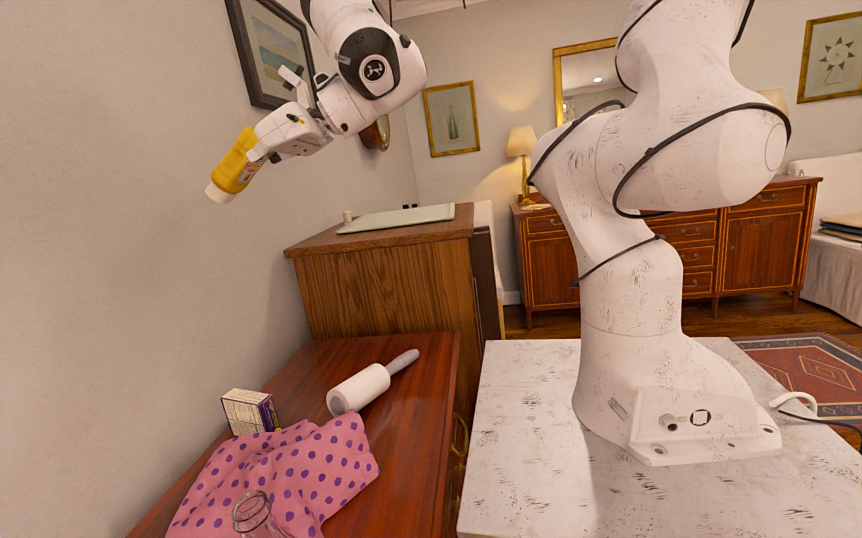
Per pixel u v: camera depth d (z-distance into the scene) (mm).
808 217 2163
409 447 494
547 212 2326
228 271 709
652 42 346
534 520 348
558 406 496
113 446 469
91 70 491
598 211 400
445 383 624
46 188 426
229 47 783
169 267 579
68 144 454
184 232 615
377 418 561
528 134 2446
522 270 2468
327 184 1211
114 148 511
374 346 794
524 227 2382
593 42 2447
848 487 337
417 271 846
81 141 469
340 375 697
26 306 396
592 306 417
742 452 379
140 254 533
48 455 402
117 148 515
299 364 762
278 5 961
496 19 2504
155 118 582
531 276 2483
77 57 475
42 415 400
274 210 887
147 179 557
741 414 392
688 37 331
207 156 686
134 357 508
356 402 540
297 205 1000
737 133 271
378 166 1852
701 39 329
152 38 592
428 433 514
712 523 323
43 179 424
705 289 2368
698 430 401
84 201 465
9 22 408
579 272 435
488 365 617
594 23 2442
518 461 417
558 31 2480
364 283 871
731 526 319
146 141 562
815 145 2489
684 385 389
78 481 427
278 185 916
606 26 2439
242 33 798
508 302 3068
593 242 399
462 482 747
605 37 2457
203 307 639
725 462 379
